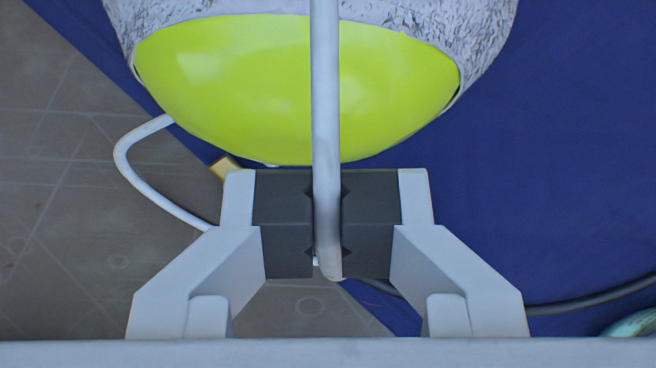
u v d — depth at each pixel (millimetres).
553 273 414
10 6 357
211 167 374
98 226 394
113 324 413
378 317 418
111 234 396
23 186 385
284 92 208
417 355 121
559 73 378
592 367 119
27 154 380
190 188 390
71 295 407
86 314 411
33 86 369
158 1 210
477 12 217
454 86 230
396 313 418
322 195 156
